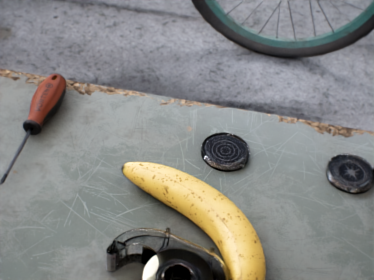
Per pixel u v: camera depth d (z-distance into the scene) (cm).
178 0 223.5
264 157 69.2
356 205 65.9
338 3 229.5
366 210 65.5
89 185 65.0
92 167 66.5
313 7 226.8
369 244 62.8
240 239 57.9
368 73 205.7
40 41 203.9
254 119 72.8
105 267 59.0
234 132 71.3
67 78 193.8
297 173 68.1
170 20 215.9
